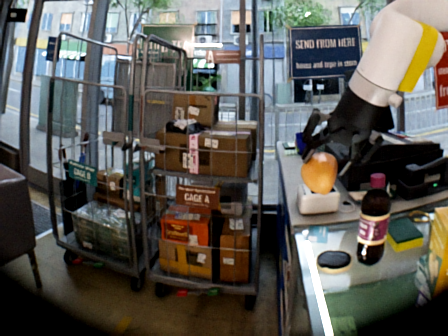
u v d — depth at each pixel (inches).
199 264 33.74
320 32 75.90
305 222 20.76
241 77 73.77
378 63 12.46
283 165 41.96
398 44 11.84
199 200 36.10
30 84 82.06
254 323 23.87
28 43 87.15
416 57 11.92
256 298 31.28
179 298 30.36
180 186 37.25
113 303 25.09
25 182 31.31
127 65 73.30
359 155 14.06
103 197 49.50
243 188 49.37
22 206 28.22
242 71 74.31
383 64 12.24
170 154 42.52
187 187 37.11
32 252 25.60
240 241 35.00
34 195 59.78
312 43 75.16
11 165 67.68
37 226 43.07
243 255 33.69
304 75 72.41
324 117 14.52
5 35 90.42
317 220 20.85
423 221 15.23
